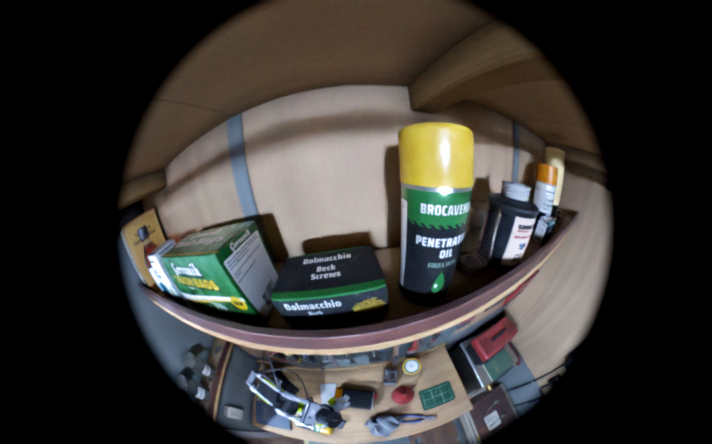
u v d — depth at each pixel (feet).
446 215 0.321
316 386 1.529
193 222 0.610
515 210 0.409
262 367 1.655
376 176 0.710
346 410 1.117
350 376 1.770
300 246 0.808
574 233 0.717
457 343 2.499
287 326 0.419
